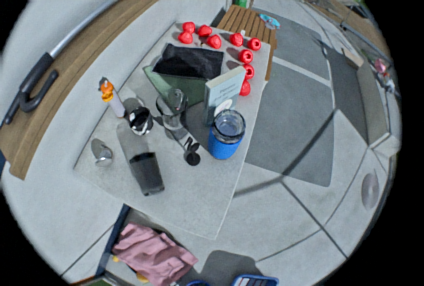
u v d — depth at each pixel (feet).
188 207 1.511
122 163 1.683
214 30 2.657
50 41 0.930
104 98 1.493
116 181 1.596
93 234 2.251
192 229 1.416
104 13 1.154
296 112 4.849
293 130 4.580
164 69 2.185
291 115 4.798
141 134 1.786
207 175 1.652
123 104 1.996
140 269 2.813
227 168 1.683
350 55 6.527
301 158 4.205
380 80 4.272
